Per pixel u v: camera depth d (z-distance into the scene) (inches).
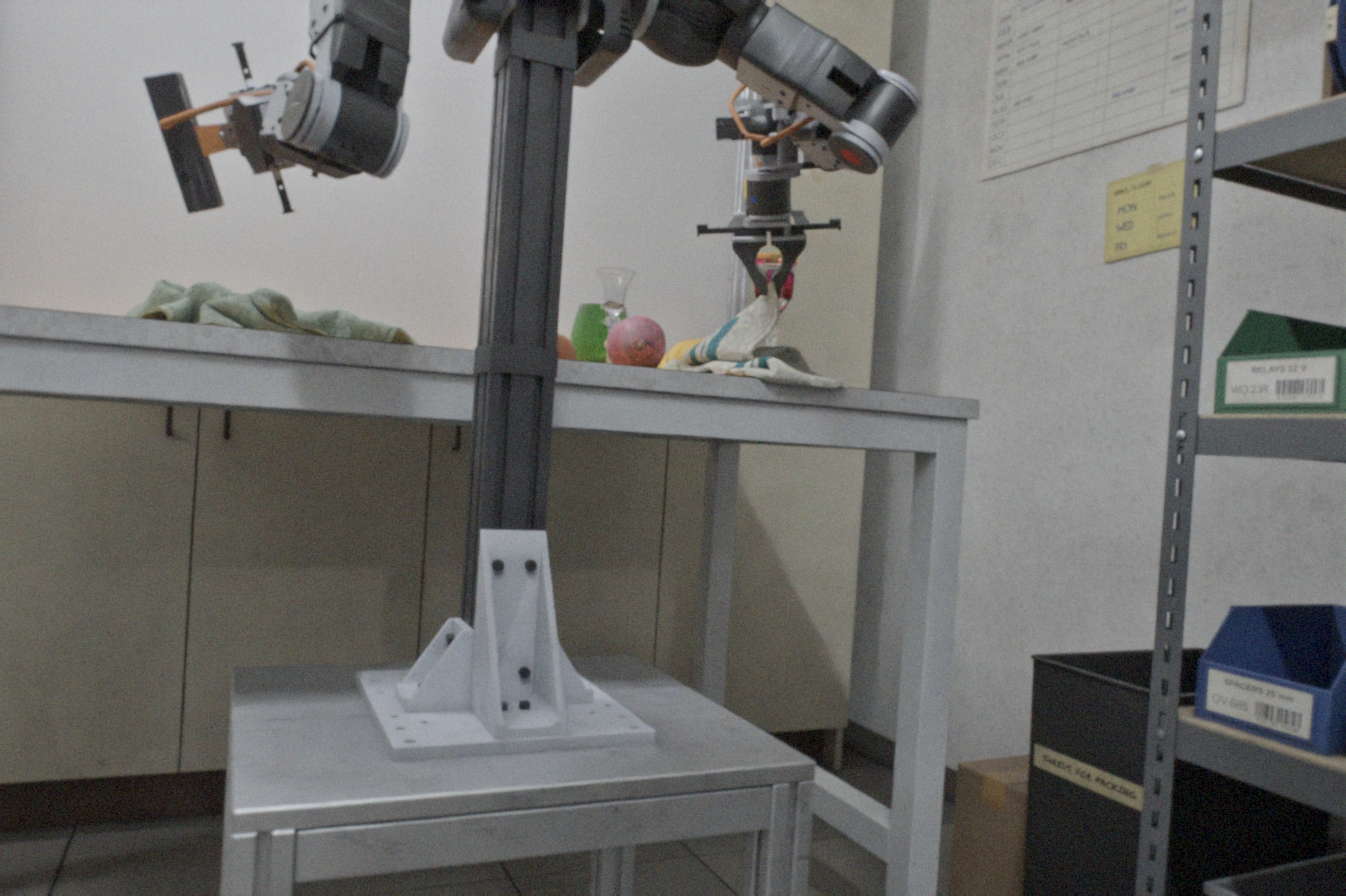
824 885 65.08
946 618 51.19
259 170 33.71
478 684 33.17
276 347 37.24
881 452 94.54
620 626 79.57
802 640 86.61
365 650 71.51
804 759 32.17
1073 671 52.36
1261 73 60.55
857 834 55.03
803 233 46.85
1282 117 40.06
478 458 34.96
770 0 83.37
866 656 94.90
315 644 70.08
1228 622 43.72
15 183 56.88
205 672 67.21
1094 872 50.51
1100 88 72.10
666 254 73.88
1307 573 56.32
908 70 93.87
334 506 70.33
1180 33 65.98
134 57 59.17
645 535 80.21
